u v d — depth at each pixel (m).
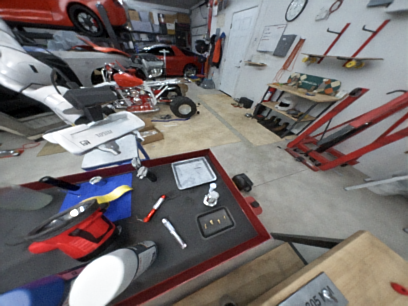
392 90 1.198
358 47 1.305
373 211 1.168
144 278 0.275
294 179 1.410
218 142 1.869
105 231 0.271
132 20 5.860
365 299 0.322
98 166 0.724
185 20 6.515
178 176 0.490
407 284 0.349
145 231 0.343
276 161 1.626
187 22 6.605
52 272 0.273
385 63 1.189
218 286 0.619
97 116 0.277
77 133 0.270
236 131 2.162
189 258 0.305
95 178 0.428
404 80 1.127
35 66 0.252
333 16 1.399
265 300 0.313
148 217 0.359
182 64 4.864
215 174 0.512
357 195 1.295
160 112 2.565
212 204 0.387
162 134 1.809
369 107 1.357
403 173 1.283
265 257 0.717
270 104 2.182
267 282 0.640
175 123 2.243
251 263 0.693
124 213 0.375
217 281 0.632
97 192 0.421
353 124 1.089
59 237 0.218
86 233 0.243
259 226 0.339
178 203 0.409
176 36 7.010
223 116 2.597
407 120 1.172
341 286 0.338
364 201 1.245
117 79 1.798
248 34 2.492
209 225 0.362
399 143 1.251
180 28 6.697
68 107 0.235
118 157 0.763
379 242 0.425
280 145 1.913
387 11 1.046
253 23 2.302
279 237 0.846
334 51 1.473
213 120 2.426
